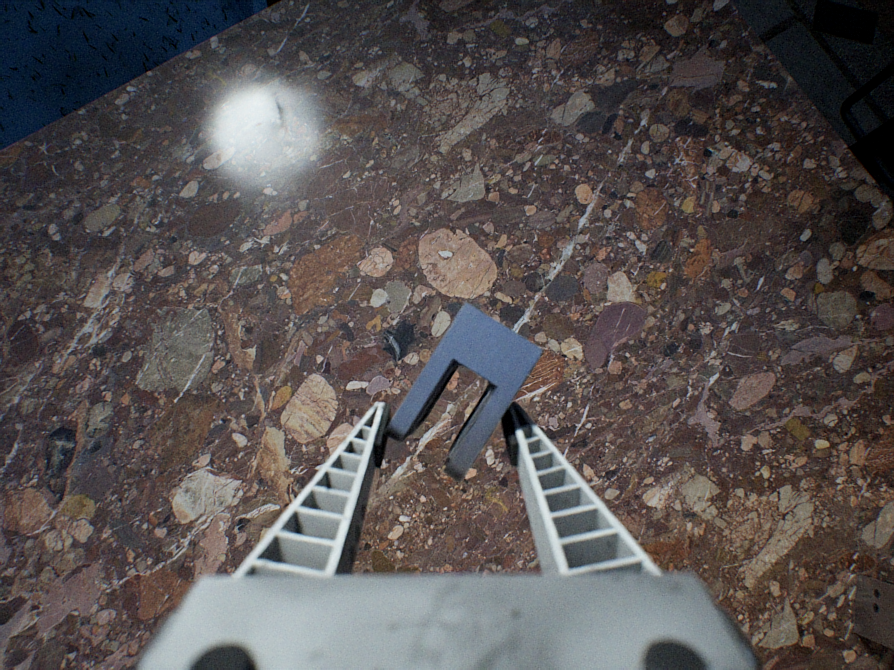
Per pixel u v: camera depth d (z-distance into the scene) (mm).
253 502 482
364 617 66
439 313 516
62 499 476
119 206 519
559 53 565
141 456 484
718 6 582
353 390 501
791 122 564
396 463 493
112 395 491
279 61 550
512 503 491
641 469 501
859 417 517
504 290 522
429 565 480
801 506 502
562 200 539
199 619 66
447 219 531
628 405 510
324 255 520
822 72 1585
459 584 71
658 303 527
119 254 512
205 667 57
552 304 522
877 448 513
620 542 119
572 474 145
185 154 530
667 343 521
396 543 482
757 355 523
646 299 527
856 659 482
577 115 555
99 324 501
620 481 498
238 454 488
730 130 559
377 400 501
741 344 524
